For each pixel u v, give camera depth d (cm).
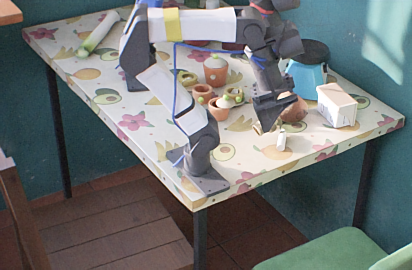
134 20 139.1
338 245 195.5
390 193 212.2
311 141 180.7
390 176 209.6
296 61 193.4
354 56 206.0
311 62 192.7
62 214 195.7
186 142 176.6
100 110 187.6
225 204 273.6
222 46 219.5
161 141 176.3
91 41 211.7
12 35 228.9
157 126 181.8
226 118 186.5
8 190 143.8
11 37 229.1
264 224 265.3
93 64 206.8
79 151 269.7
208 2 235.2
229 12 143.8
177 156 169.7
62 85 250.0
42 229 190.4
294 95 152.8
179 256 185.0
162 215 198.1
